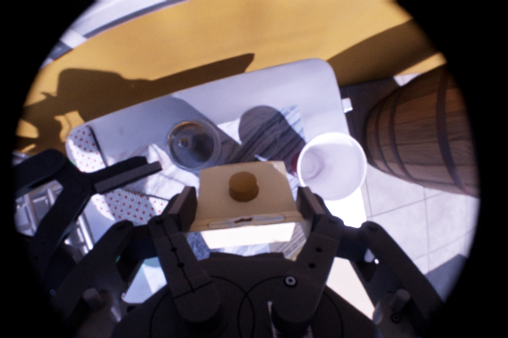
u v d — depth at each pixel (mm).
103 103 559
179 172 383
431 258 1238
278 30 440
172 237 83
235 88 368
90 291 63
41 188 515
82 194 95
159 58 432
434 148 626
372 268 96
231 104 371
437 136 597
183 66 499
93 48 323
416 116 680
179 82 584
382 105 943
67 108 505
